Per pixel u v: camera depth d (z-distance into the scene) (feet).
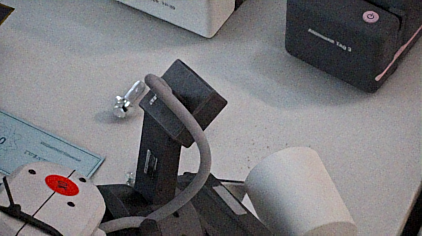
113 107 3.564
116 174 3.463
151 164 2.384
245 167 3.469
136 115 3.620
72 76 3.740
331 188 2.872
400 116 3.592
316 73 3.724
